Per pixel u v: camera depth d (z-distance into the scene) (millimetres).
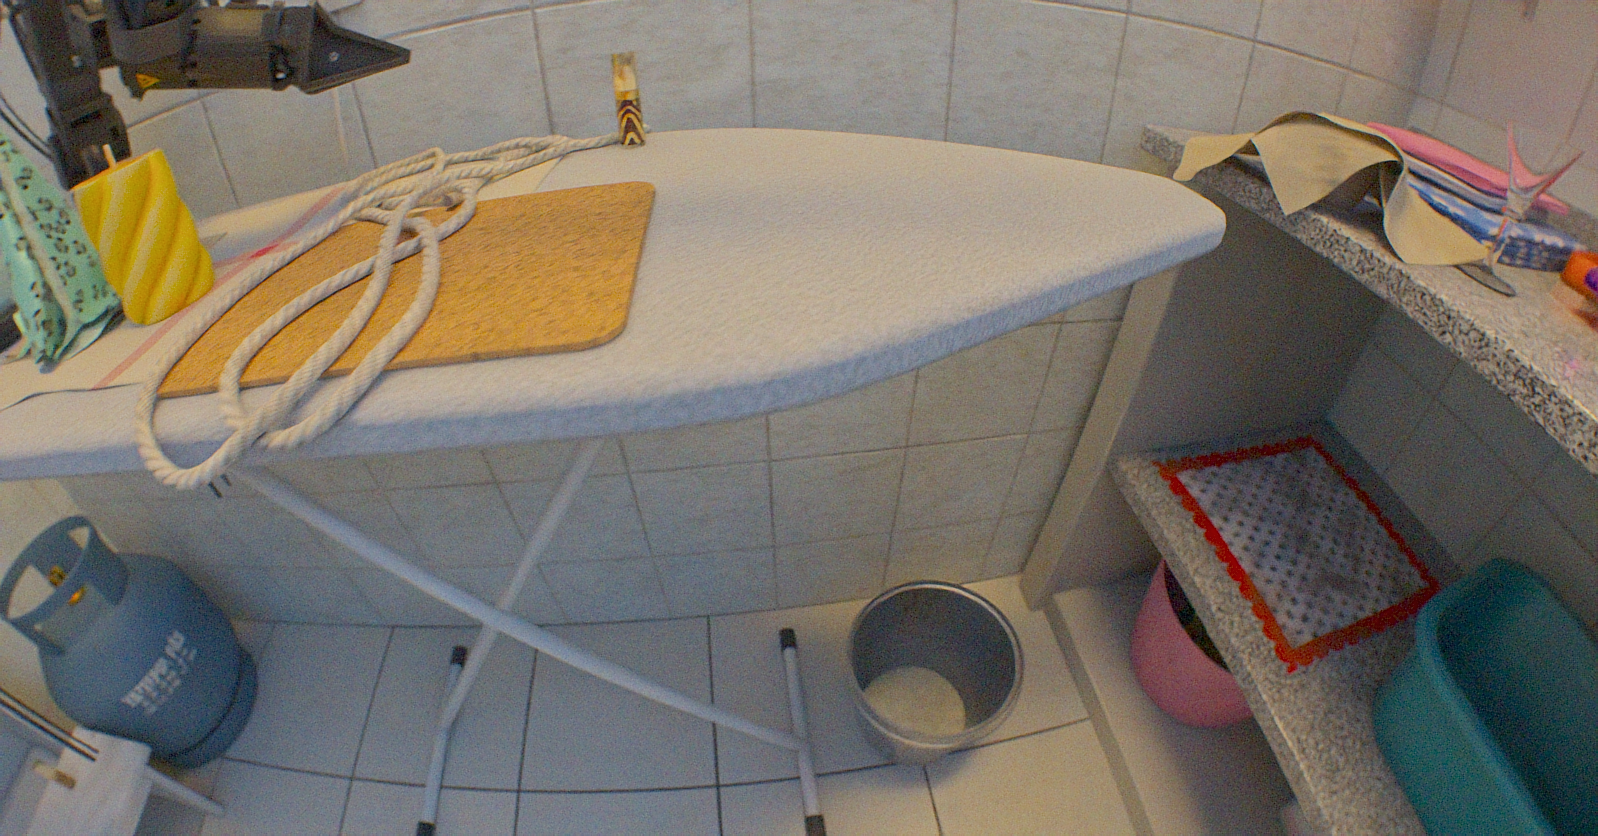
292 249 304
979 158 415
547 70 497
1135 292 695
